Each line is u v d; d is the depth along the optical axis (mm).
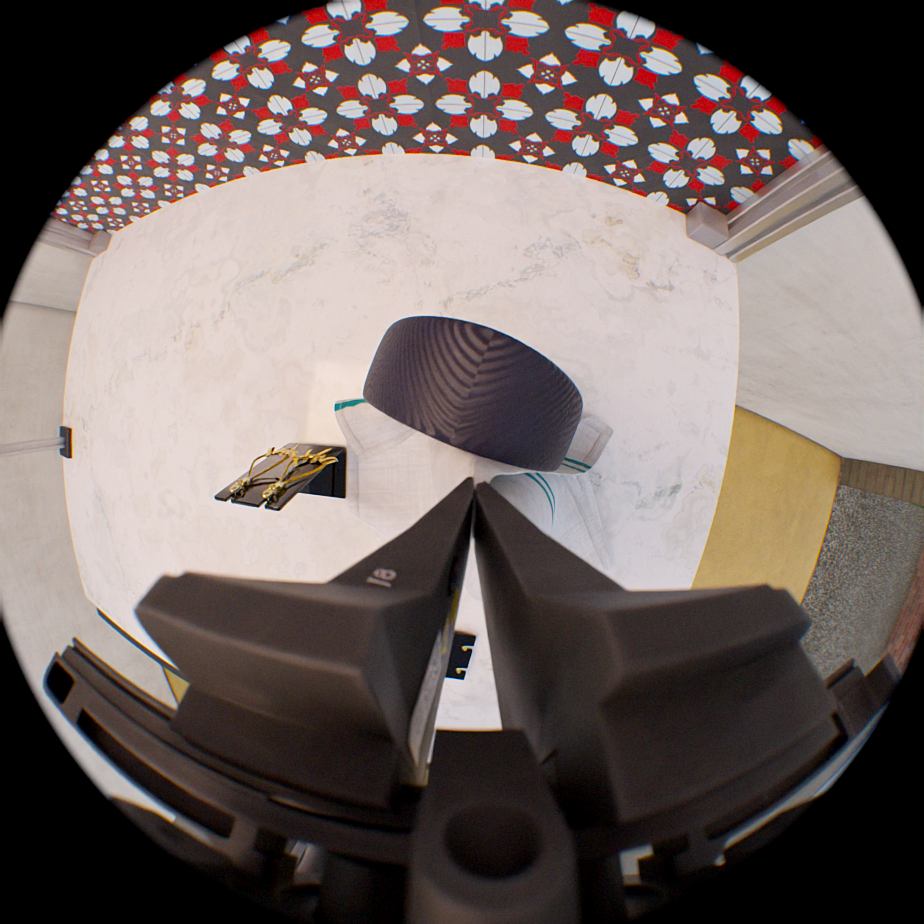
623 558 303
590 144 194
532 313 274
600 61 91
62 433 298
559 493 254
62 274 326
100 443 308
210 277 273
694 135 130
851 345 297
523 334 277
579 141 195
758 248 202
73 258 289
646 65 78
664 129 140
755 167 124
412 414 127
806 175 84
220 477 306
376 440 283
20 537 480
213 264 270
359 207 261
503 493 129
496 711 337
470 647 322
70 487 326
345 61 107
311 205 260
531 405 128
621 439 287
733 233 208
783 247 224
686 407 280
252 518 311
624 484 293
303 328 281
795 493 1162
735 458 1155
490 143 223
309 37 68
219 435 299
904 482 590
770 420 1120
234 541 316
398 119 192
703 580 1239
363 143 227
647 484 292
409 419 128
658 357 274
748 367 682
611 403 283
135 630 359
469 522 81
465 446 126
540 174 249
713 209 211
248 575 321
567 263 265
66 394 300
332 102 157
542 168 248
